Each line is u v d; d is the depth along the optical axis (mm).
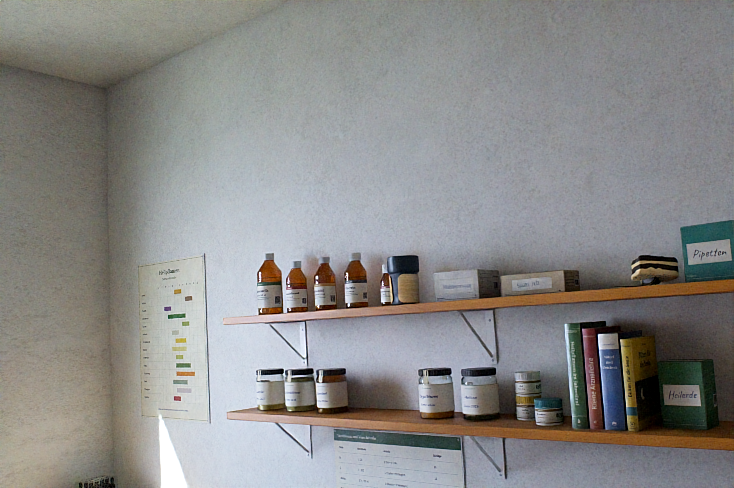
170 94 2698
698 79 1477
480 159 1810
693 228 1332
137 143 2827
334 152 2136
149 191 2754
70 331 2754
